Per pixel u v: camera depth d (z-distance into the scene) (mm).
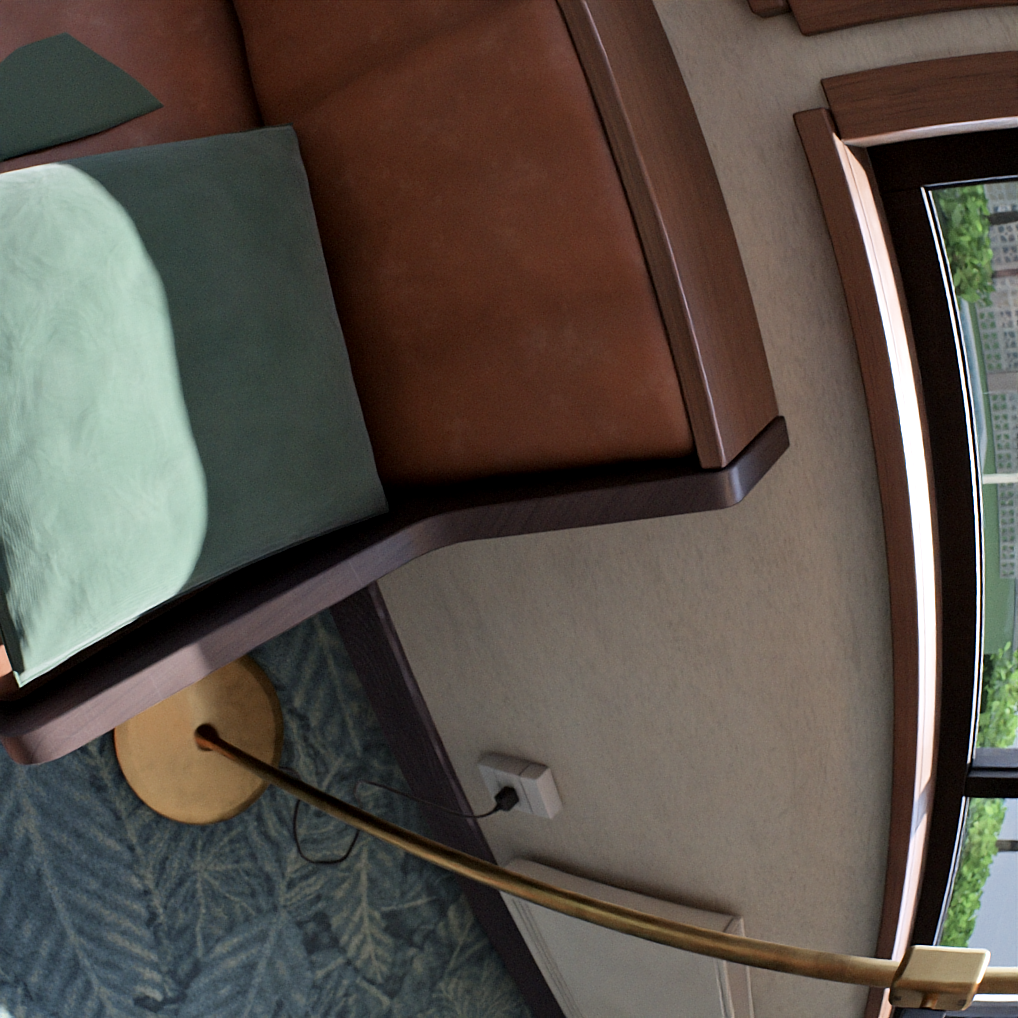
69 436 414
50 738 437
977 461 627
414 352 642
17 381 390
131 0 512
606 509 585
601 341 543
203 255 482
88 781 873
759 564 704
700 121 559
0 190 379
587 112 480
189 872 975
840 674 688
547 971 1205
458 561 987
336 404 590
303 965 1105
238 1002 987
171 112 570
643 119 481
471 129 517
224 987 975
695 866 945
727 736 815
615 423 563
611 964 1044
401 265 596
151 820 942
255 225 523
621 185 494
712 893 948
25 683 482
